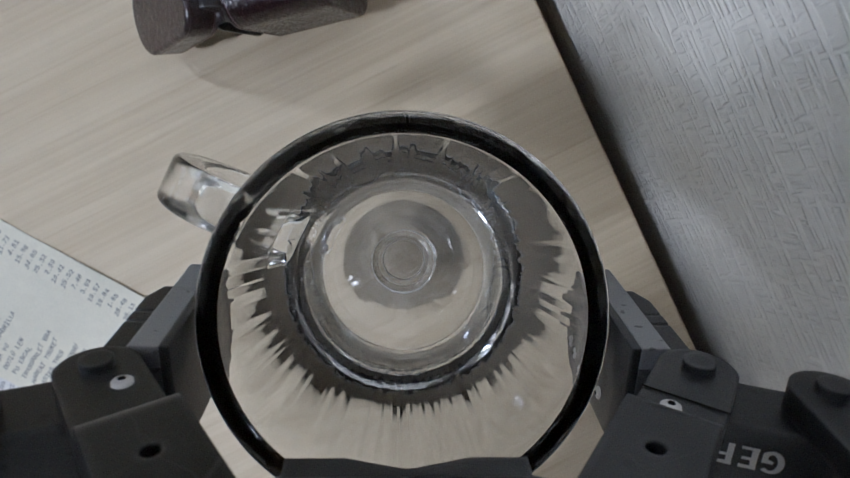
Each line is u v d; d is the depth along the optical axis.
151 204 0.254
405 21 0.253
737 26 0.161
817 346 0.198
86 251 0.254
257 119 0.253
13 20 0.245
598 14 0.236
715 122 0.193
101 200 0.253
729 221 0.215
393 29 0.253
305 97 0.254
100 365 0.091
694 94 0.197
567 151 0.261
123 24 0.248
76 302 0.254
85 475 0.073
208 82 0.251
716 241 0.232
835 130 0.145
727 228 0.219
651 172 0.259
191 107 0.252
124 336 0.111
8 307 0.253
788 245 0.187
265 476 0.265
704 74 0.186
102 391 0.088
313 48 0.252
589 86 0.280
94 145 0.251
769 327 0.224
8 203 0.251
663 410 0.080
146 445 0.070
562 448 0.271
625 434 0.075
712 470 0.079
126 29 0.248
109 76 0.249
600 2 0.230
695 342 0.306
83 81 0.249
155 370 0.102
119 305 0.255
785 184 0.174
